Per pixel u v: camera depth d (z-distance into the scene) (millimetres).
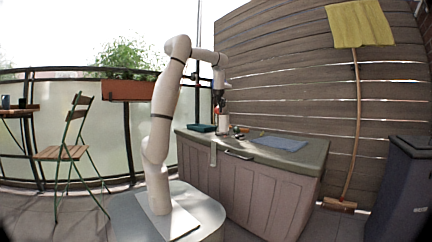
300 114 929
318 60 796
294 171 453
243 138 869
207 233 376
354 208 481
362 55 535
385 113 435
